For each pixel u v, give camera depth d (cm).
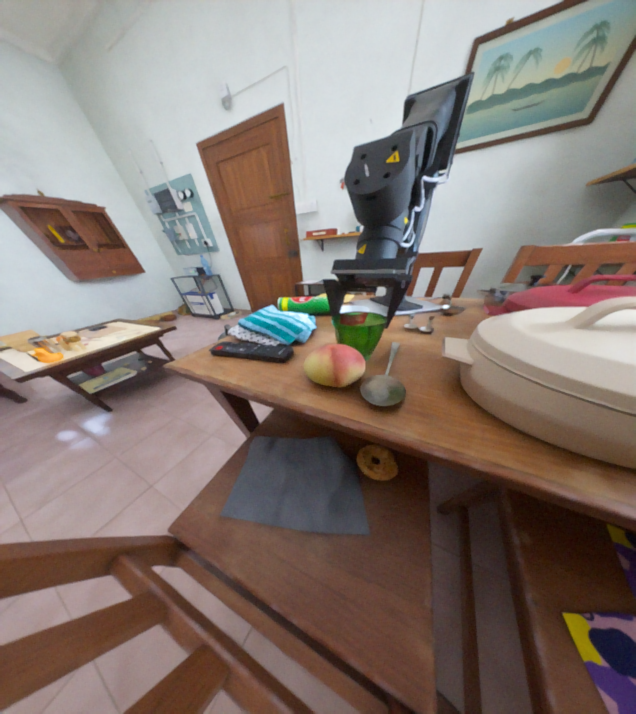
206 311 285.4
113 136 202.3
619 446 14.1
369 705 21.5
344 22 104.9
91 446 99.5
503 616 46.9
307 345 41.6
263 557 31.3
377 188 18.7
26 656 12.4
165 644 46.6
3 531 69.3
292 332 40.6
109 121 193.7
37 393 146.0
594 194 107.7
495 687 39.6
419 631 24.4
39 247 196.9
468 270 78.3
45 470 89.3
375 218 22.7
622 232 82.9
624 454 14.5
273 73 127.5
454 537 59.9
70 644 14.0
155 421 112.0
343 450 46.9
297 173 157.6
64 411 125.4
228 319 283.4
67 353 104.5
